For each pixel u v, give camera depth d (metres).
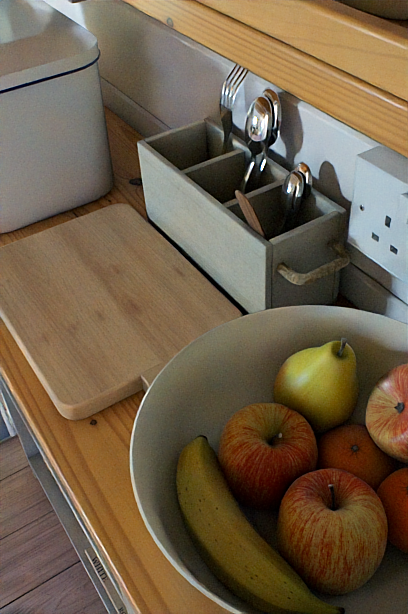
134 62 0.909
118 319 0.656
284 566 0.429
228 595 0.435
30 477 1.610
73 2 0.945
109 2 0.898
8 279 0.710
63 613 1.363
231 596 0.436
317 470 0.460
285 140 0.677
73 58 0.725
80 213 0.833
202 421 0.541
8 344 0.665
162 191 0.721
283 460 0.464
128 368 0.606
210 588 0.430
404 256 0.543
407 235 0.530
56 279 0.706
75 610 1.366
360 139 0.580
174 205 0.709
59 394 0.587
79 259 0.730
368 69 0.259
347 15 0.261
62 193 0.817
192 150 0.768
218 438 0.541
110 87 1.021
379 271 0.633
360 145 0.582
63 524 1.415
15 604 1.381
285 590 0.415
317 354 0.485
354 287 0.677
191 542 0.467
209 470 0.477
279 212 0.678
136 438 0.462
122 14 0.879
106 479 0.543
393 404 0.478
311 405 0.496
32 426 0.597
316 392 0.491
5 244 0.791
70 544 1.476
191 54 0.768
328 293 0.669
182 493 0.466
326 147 0.624
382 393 0.484
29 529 1.507
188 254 0.730
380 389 0.486
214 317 0.652
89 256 0.734
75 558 1.451
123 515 0.518
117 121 1.016
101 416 0.592
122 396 0.600
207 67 0.749
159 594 0.471
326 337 0.562
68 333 0.644
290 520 0.432
